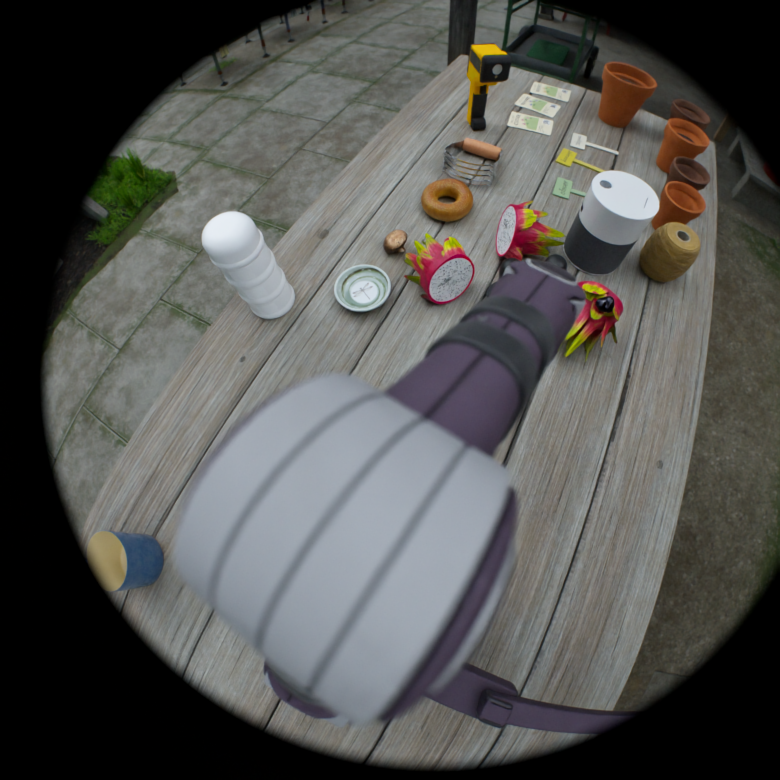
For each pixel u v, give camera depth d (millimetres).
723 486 1228
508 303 127
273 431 56
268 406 59
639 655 1010
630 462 495
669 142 690
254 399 521
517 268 164
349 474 53
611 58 2565
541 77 908
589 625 412
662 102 2291
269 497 50
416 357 553
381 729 361
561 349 563
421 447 61
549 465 492
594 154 763
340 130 1987
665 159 728
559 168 736
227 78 2321
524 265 166
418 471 57
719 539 1153
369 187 698
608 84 726
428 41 2530
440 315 583
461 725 365
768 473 1245
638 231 518
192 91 2284
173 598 410
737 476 1242
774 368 1430
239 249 428
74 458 1208
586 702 374
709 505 1202
